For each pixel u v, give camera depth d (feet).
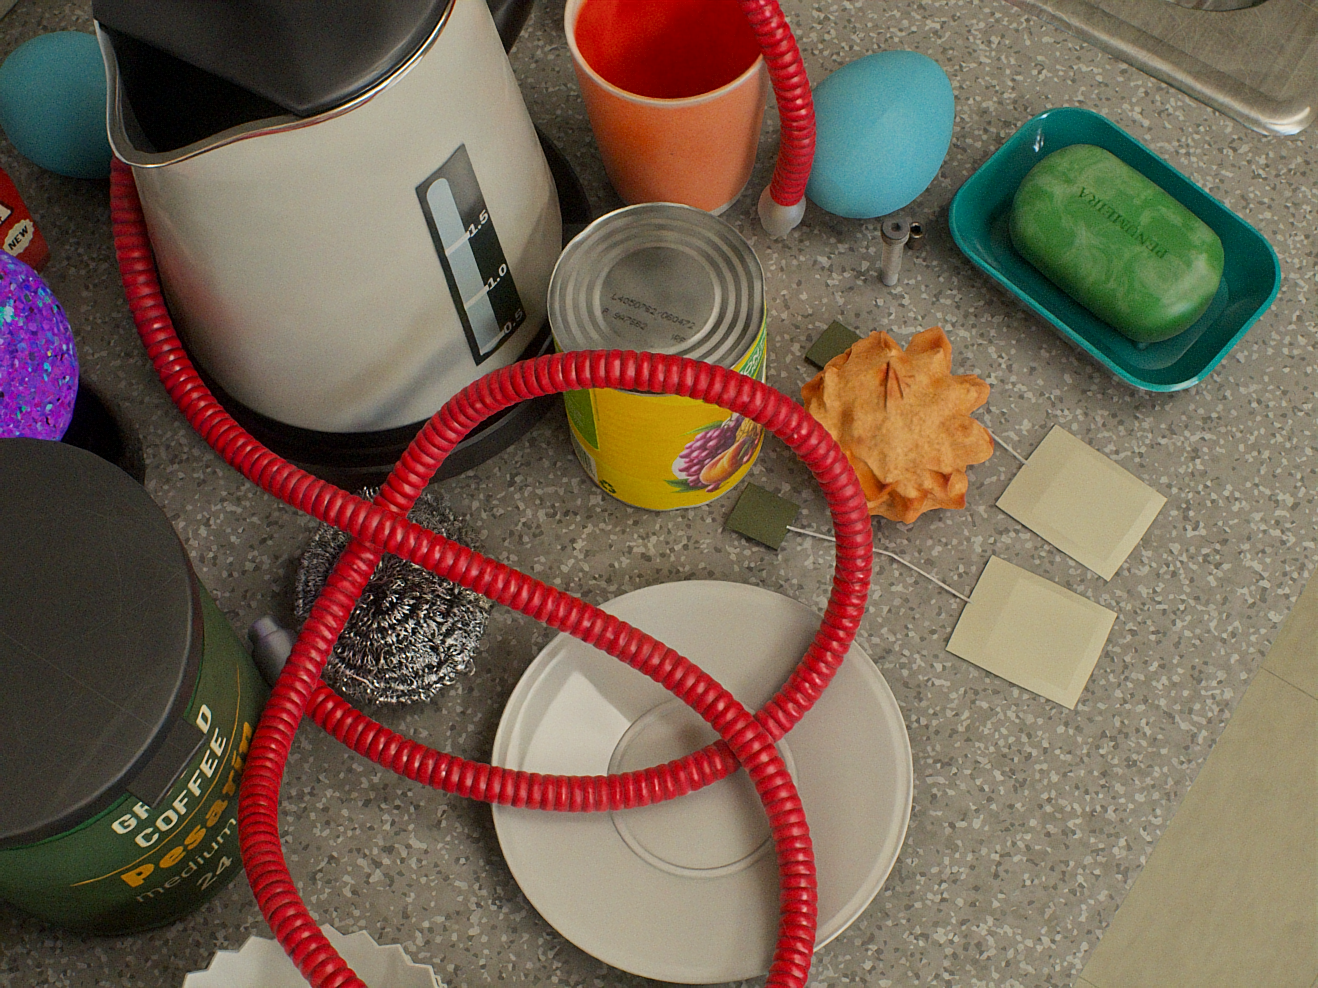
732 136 2.611
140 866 2.251
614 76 2.754
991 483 2.656
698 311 2.392
